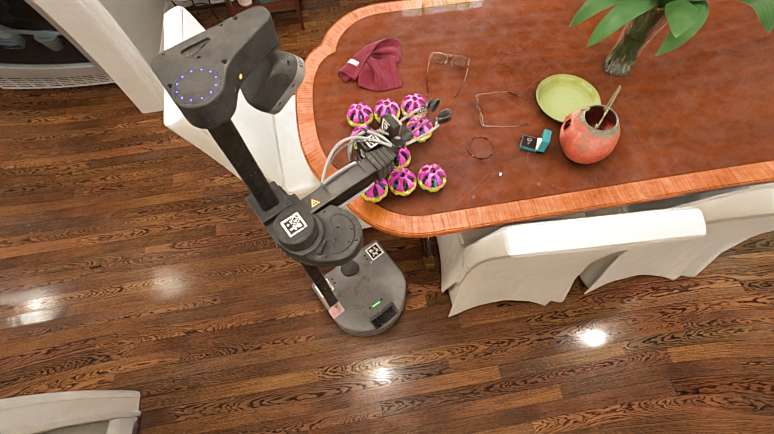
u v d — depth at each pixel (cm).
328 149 128.9
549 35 148.9
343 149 128.8
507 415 161.8
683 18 97.2
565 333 175.2
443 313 180.1
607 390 164.8
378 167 93.7
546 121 131.7
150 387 169.4
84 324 181.8
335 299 162.6
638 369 168.0
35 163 220.5
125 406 158.9
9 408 120.6
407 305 182.0
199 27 133.0
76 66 226.9
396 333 176.8
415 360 171.8
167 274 191.1
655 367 168.2
